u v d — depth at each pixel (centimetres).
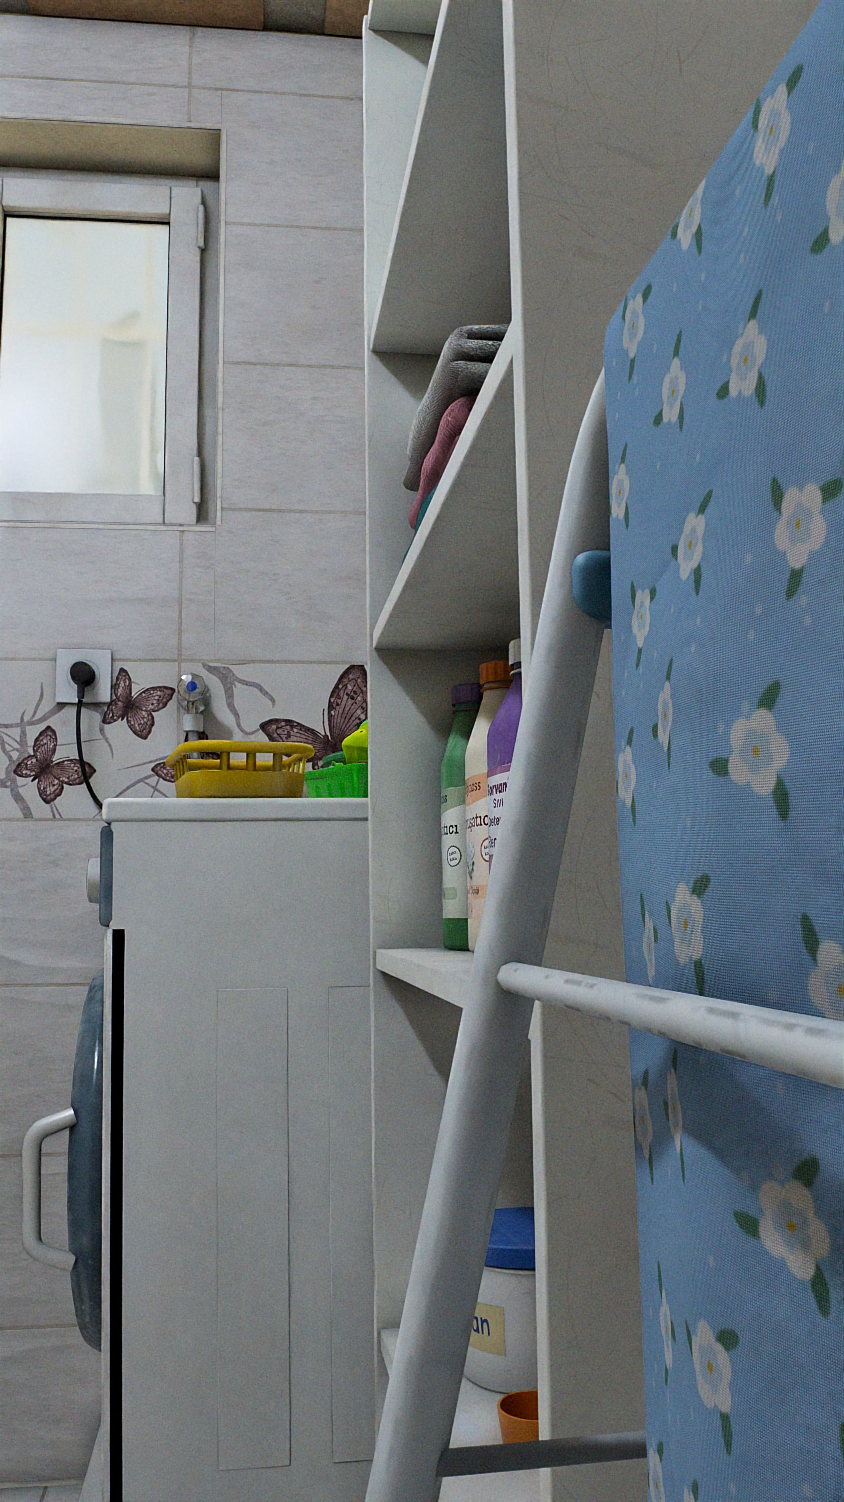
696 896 21.0
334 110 206.2
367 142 122.2
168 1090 117.9
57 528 190.7
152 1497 112.9
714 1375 20.1
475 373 90.2
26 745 185.9
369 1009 121.4
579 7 52.8
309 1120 119.4
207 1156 117.6
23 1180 123.1
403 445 118.6
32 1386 174.5
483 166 89.0
